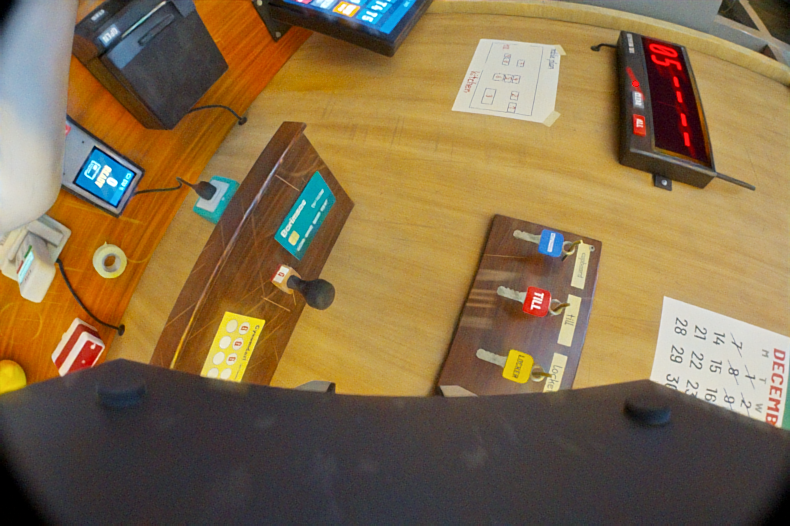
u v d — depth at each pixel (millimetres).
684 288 254
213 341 232
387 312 325
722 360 213
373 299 335
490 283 300
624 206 307
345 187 412
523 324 275
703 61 366
